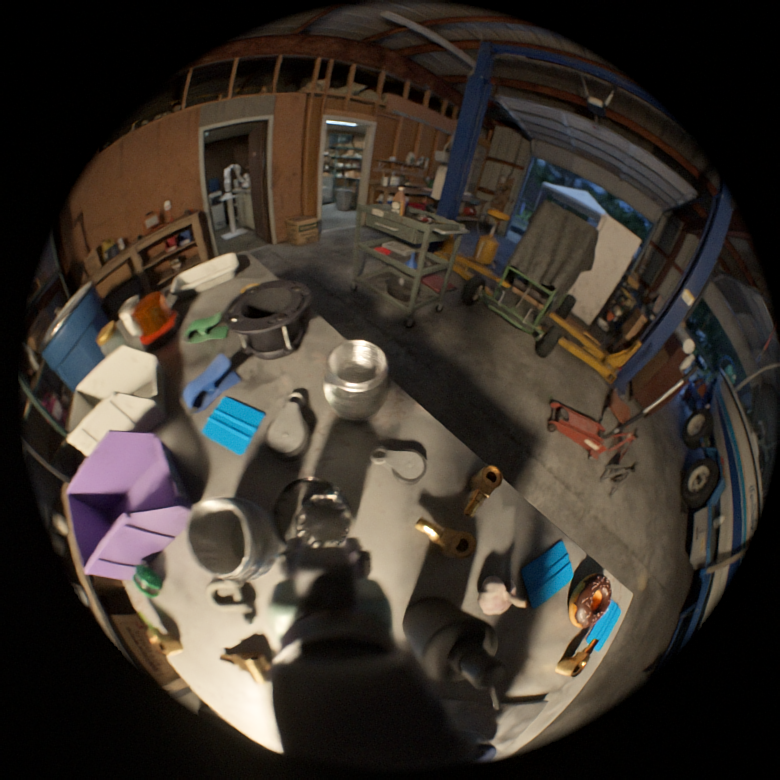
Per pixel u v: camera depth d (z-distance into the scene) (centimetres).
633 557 80.4
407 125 249.7
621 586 18.9
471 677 6.5
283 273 222.2
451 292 241.0
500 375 170.6
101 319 50.0
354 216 423.8
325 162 434.4
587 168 250.8
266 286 40.1
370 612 6.3
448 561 24.7
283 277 216.4
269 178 196.2
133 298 33.8
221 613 13.7
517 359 187.4
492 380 165.7
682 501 105.9
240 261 66.8
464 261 294.5
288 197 239.5
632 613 47.2
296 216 272.8
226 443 28.8
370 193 326.8
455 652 9.9
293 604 5.7
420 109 219.9
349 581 6.3
